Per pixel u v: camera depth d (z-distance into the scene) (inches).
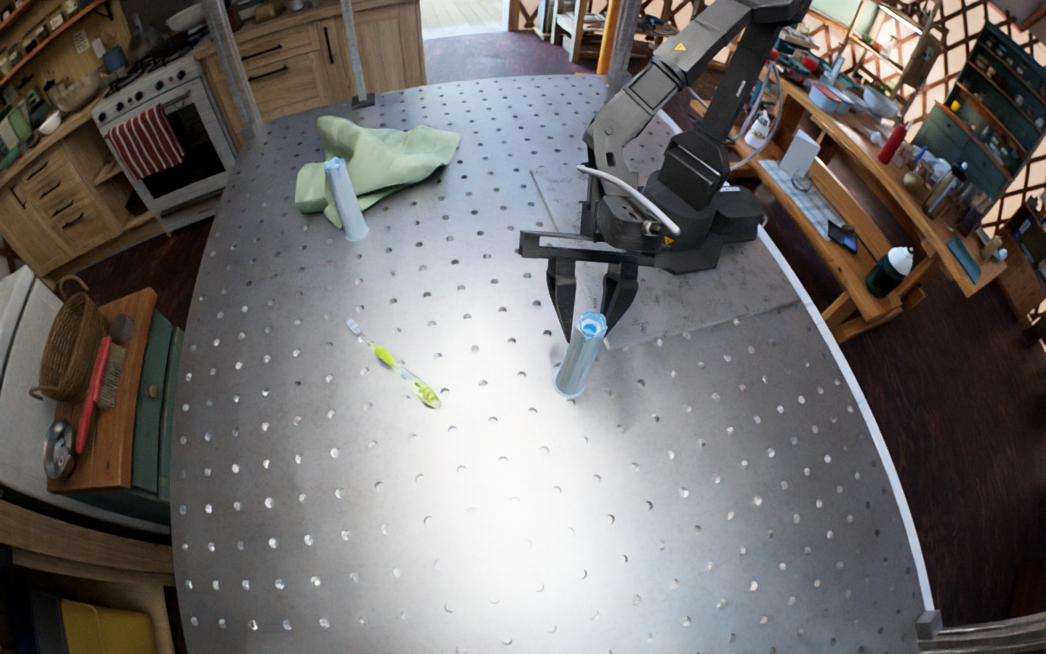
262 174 28.28
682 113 95.84
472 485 17.40
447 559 15.57
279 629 12.80
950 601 32.28
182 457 16.30
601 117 13.48
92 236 53.05
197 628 11.78
